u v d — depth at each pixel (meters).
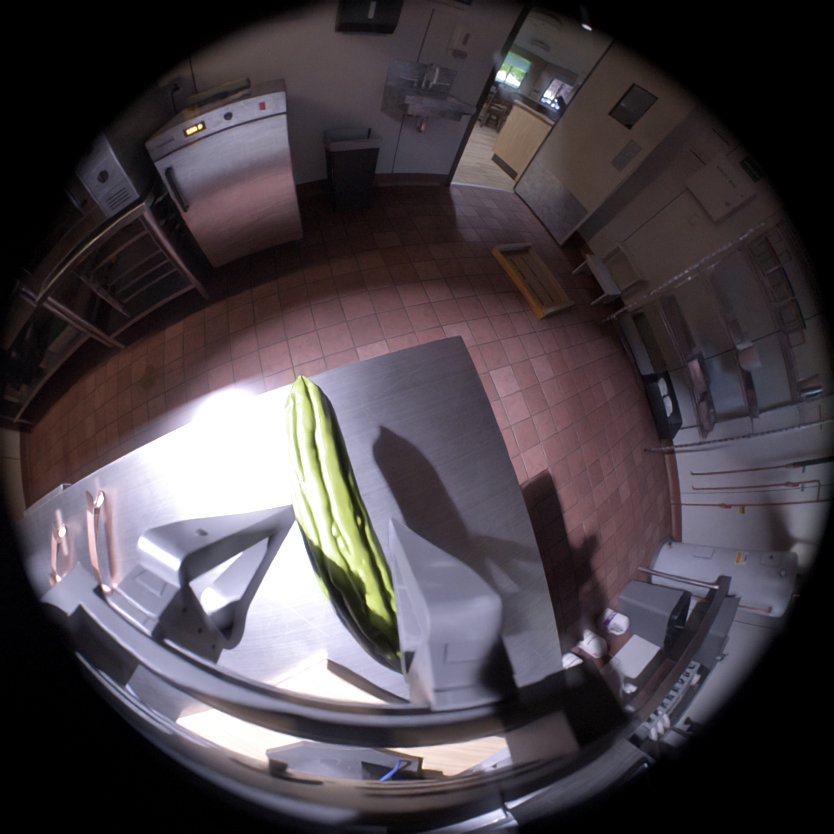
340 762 0.080
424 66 0.458
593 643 0.956
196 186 0.452
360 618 0.081
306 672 0.135
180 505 0.148
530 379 1.333
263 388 1.008
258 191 0.661
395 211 1.380
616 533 1.315
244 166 0.506
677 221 0.803
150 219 0.382
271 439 0.181
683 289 1.043
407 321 1.227
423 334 1.231
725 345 0.843
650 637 0.822
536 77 2.544
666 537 1.438
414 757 0.106
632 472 1.447
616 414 1.486
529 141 1.397
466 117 0.893
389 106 0.675
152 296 0.757
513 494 0.219
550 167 1.296
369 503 0.190
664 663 0.448
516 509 0.217
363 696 0.131
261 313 1.064
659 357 1.456
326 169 1.102
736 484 0.851
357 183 1.091
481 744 0.126
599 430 1.411
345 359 1.120
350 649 0.157
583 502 1.280
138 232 0.438
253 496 0.169
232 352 0.996
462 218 1.506
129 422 0.768
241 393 0.979
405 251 1.321
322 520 0.094
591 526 1.268
